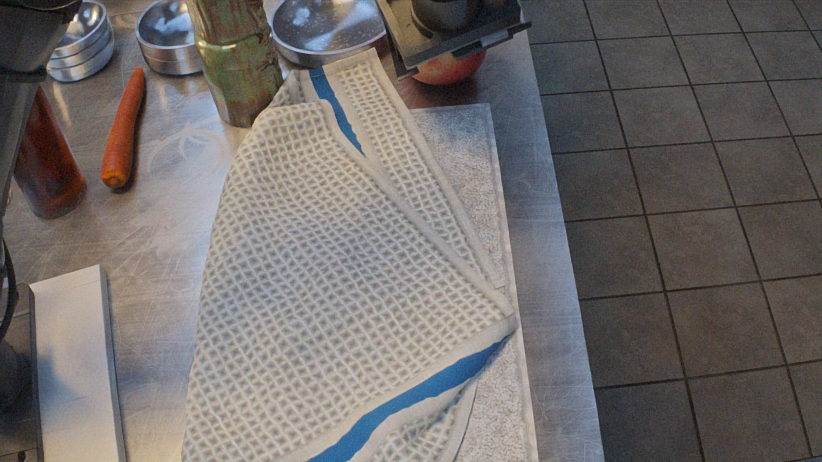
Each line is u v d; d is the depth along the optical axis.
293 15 0.917
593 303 1.683
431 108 0.809
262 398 0.613
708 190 1.851
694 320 1.635
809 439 1.438
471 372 0.608
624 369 1.579
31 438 0.581
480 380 0.616
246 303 0.663
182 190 0.771
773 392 1.512
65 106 0.870
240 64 0.760
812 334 1.584
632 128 1.995
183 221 0.746
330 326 0.645
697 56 2.152
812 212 1.785
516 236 0.706
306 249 0.691
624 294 1.691
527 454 0.574
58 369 0.633
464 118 0.797
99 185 0.785
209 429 0.595
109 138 0.794
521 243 0.701
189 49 0.851
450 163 0.760
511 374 0.617
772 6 2.281
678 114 2.015
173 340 0.663
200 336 0.647
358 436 0.582
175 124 0.832
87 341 0.649
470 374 0.607
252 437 0.592
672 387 1.544
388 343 0.640
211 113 0.838
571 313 0.652
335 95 0.835
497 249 0.694
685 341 1.606
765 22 2.234
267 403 0.609
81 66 0.879
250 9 0.735
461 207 0.723
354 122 0.801
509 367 0.621
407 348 0.635
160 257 0.721
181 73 0.871
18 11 0.432
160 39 0.893
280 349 0.632
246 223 0.704
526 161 0.761
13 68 0.454
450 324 0.637
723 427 1.478
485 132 0.783
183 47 0.847
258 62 0.770
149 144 0.816
